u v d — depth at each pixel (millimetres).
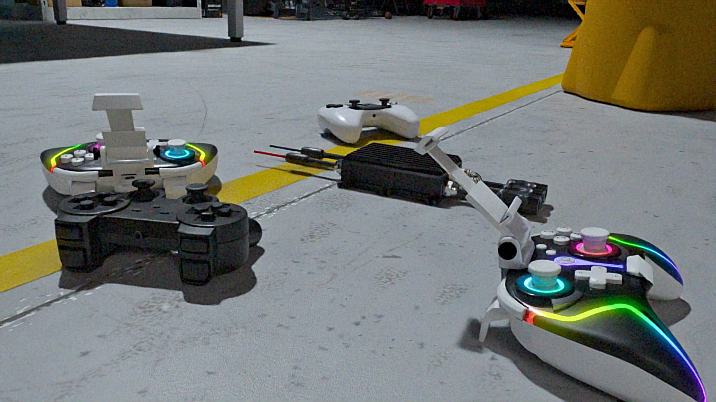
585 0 3159
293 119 1043
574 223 609
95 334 378
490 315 381
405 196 661
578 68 1437
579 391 344
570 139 987
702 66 1263
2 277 444
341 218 594
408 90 1426
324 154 756
